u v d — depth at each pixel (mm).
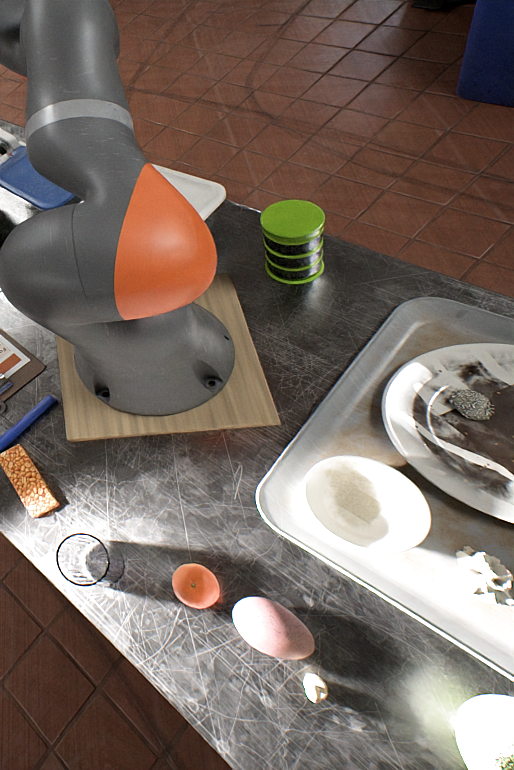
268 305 1025
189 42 2809
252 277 1064
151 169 728
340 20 2586
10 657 1618
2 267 727
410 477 826
